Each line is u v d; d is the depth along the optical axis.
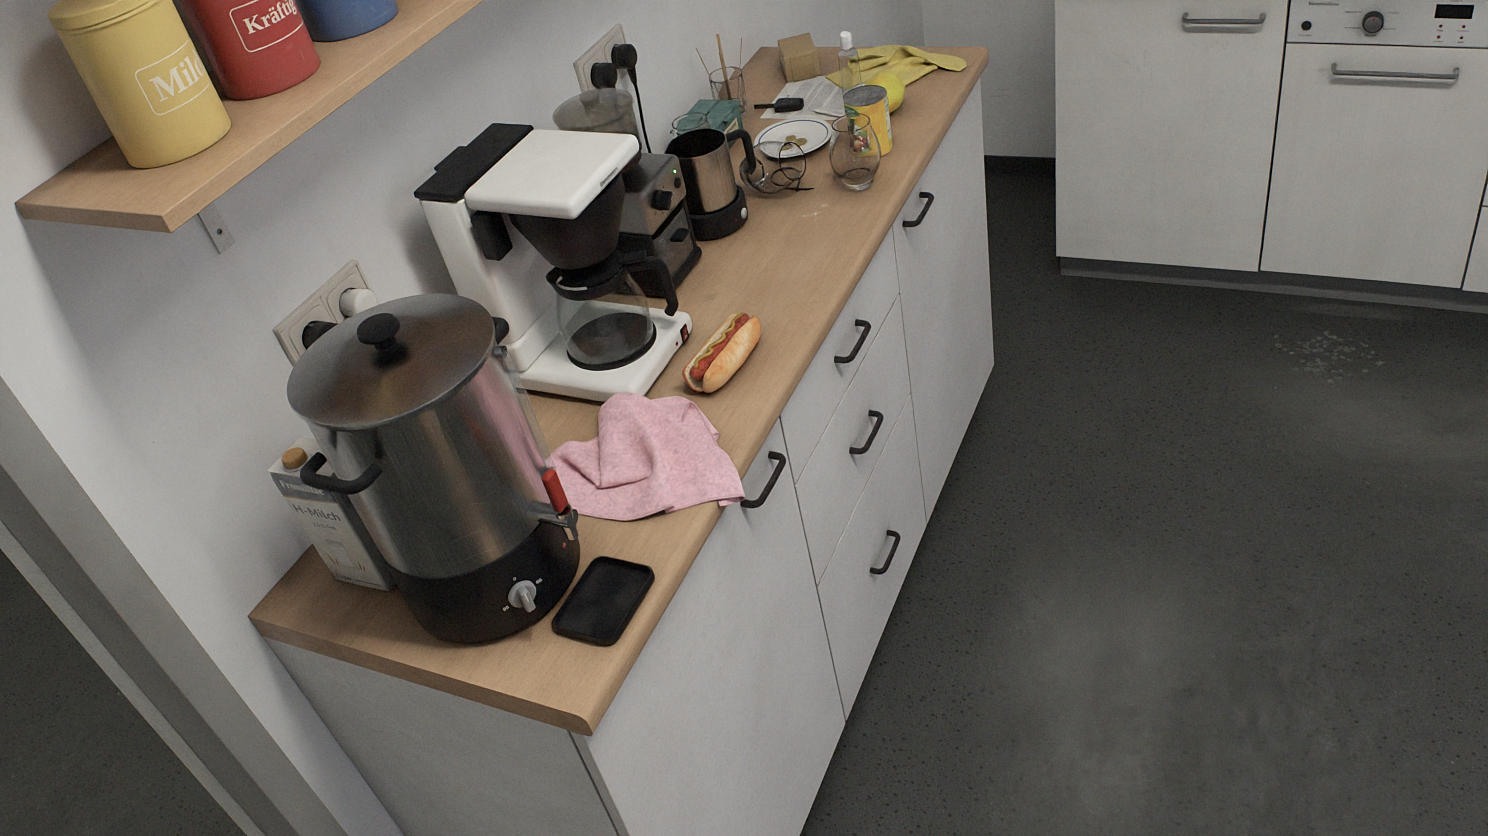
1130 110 2.682
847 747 2.127
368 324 1.119
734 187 1.846
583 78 1.850
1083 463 2.571
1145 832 1.902
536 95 1.761
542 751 1.284
